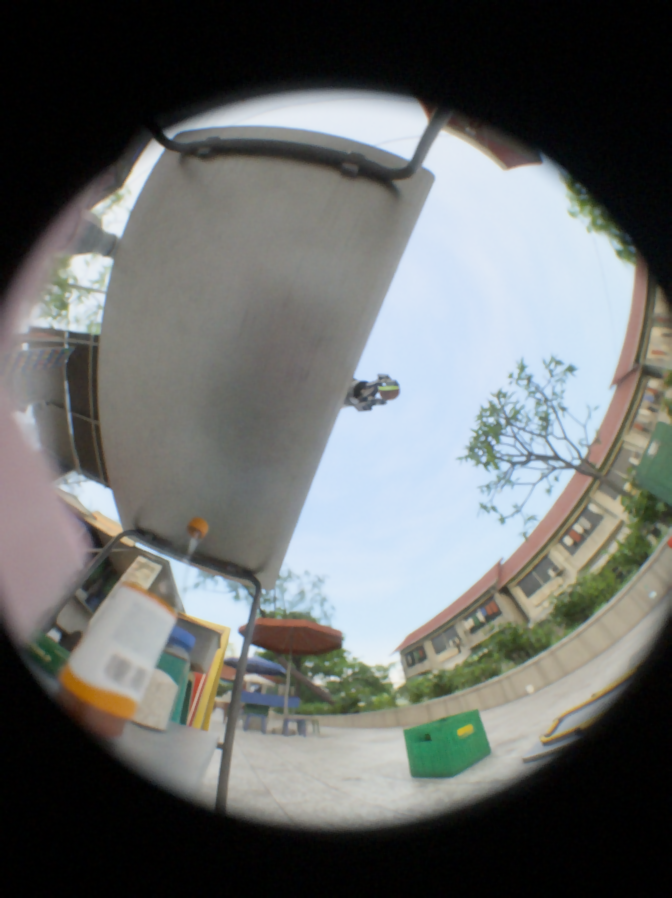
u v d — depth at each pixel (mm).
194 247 215
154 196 140
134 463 388
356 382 568
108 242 553
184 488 421
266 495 433
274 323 291
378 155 145
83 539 2352
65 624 1286
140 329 266
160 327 271
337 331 302
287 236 226
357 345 312
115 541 413
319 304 281
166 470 399
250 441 379
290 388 340
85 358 1099
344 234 228
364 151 141
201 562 513
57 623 1132
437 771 259
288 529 478
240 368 320
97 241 467
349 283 267
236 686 281
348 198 195
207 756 75
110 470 393
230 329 289
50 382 1081
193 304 262
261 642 3875
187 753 66
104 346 265
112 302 228
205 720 445
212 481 415
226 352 306
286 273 255
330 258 247
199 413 349
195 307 265
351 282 266
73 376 1130
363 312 289
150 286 233
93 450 1511
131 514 459
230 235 214
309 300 278
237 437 374
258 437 376
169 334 280
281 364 322
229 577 574
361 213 209
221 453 387
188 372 314
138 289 230
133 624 106
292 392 343
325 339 307
